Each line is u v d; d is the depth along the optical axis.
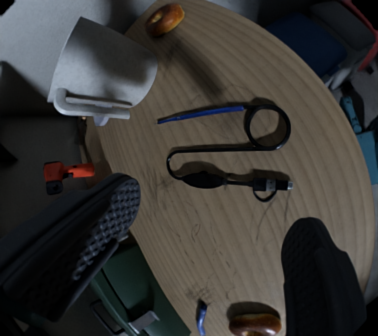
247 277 0.154
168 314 0.233
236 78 0.146
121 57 0.154
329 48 0.199
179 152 0.198
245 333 0.124
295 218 0.122
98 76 0.149
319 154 0.104
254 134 0.144
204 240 0.191
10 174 0.238
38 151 0.349
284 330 0.099
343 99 0.378
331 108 0.088
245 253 0.156
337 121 0.086
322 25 0.189
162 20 0.166
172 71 0.199
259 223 0.146
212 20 0.145
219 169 0.172
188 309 0.226
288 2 0.206
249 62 0.133
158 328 0.193
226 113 0.159
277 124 0.128
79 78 0.132
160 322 0.207
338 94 0.507
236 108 0.145
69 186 0.405
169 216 0.225
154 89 0.223
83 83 0.142
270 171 0.137
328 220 0.097
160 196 0.233
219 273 0.179
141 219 0.271
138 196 0.073
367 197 0.064
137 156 0.259
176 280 0.234
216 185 0.163
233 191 0.163
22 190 0.262
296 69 0.102
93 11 0.176
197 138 0.185
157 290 0.256
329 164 0.097
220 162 0.170
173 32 0.189
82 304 0.231
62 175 0.306
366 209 0.064
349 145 0.080
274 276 0.131
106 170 0.342
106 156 0.336
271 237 0.138
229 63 0.147
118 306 0.179
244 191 0.156
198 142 0.185
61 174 0.300
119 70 0.164
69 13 0.135
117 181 0.057
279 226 0.132
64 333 0.110
